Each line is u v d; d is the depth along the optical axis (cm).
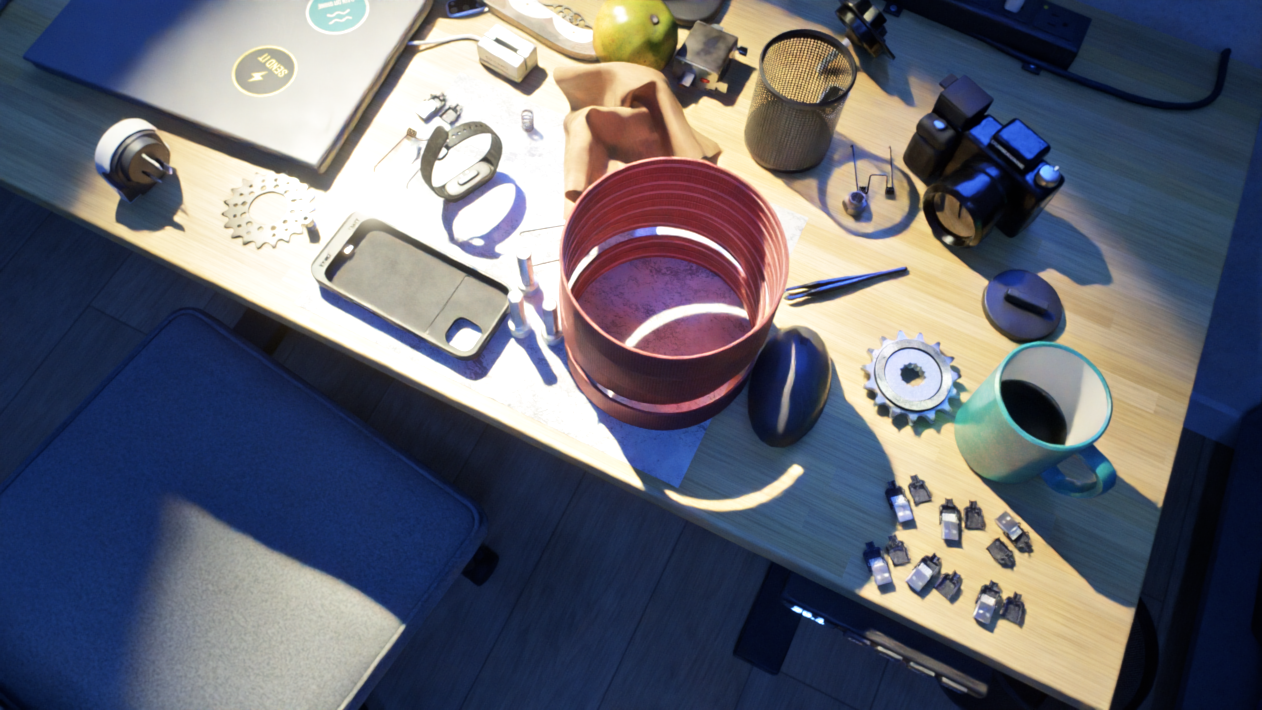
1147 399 76.1
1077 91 88.8
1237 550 134.7
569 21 90.5
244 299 78.1
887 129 86.3
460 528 99.1
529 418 74.0
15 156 82.6
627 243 76.8
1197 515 148.9
